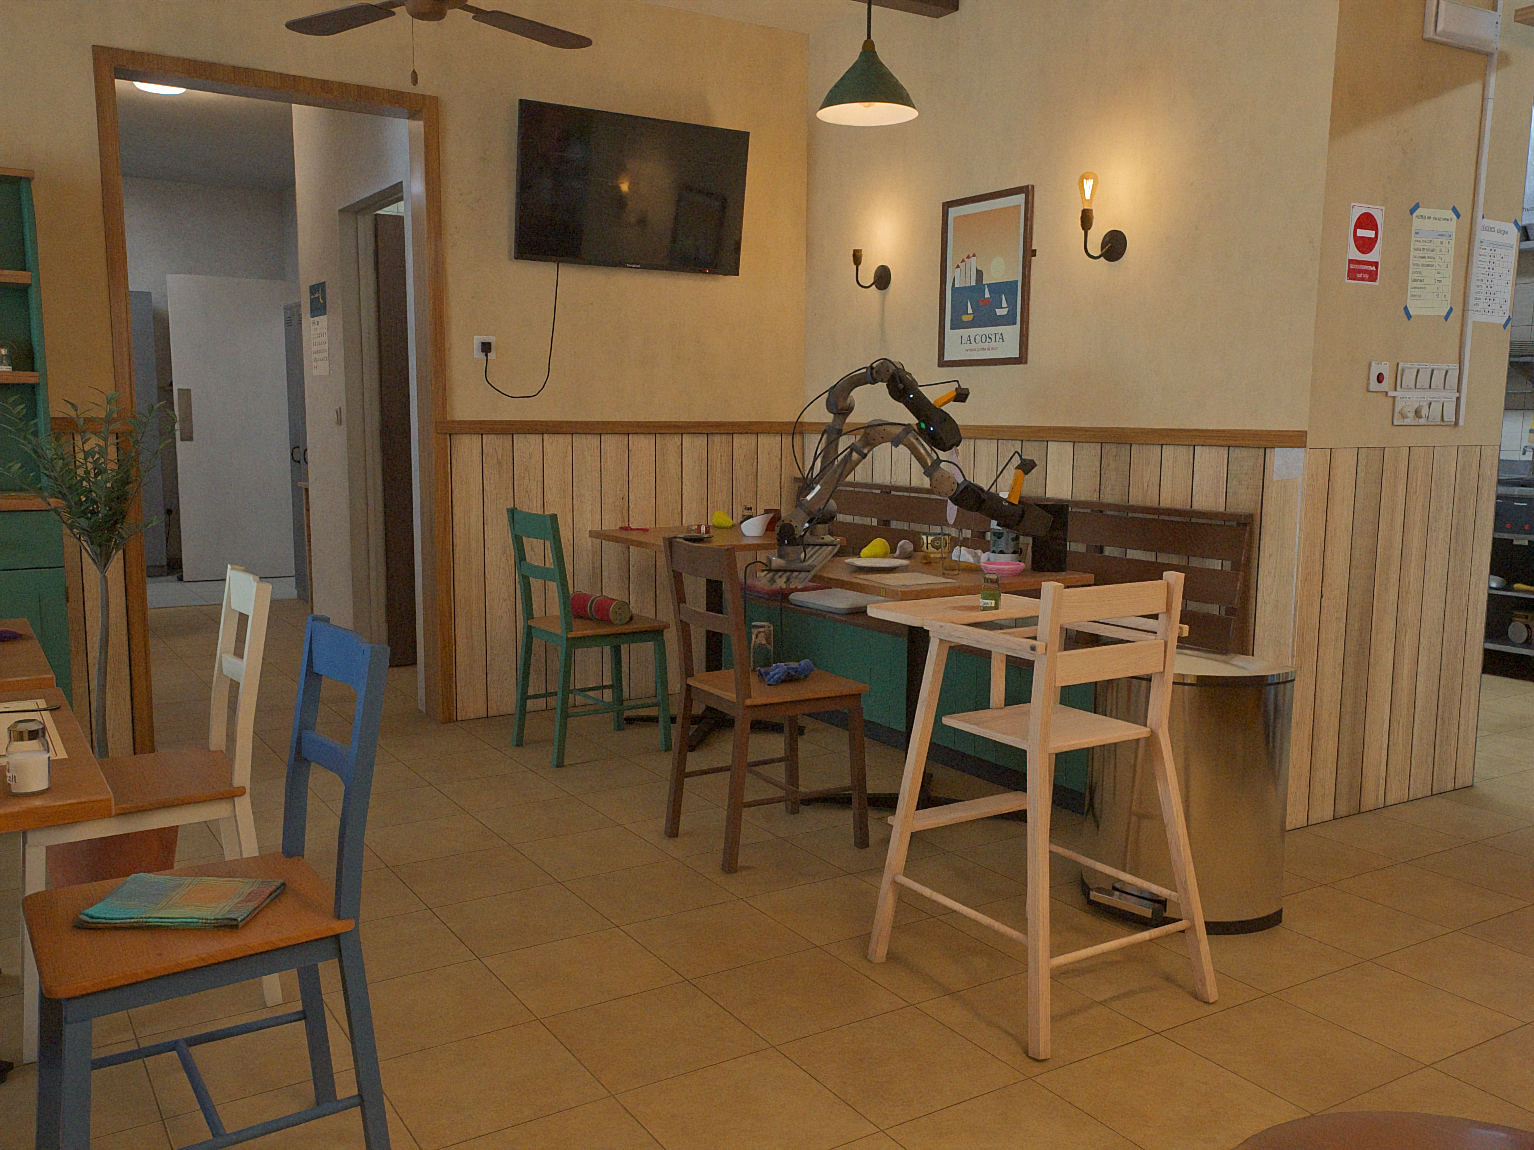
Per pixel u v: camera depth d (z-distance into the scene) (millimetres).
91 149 4152
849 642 4805
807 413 5669
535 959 2853
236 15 4328
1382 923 3112
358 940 1913
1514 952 2961
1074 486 4364
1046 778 2474
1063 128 4312
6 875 3362
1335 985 2772
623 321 5185
